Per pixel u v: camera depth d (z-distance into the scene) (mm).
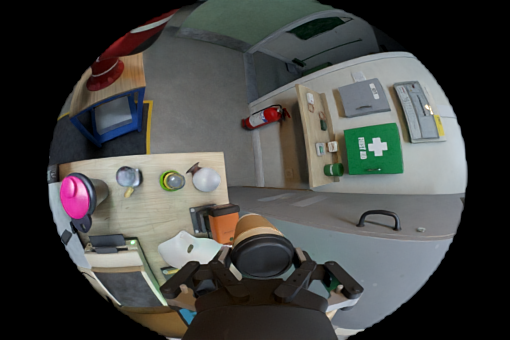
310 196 727
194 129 1370
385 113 729
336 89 950
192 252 442
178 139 1286
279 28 1137
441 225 156
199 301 70
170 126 1238
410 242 175
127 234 351
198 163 462
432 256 117
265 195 869
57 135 469
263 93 1862
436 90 325
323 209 488
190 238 449
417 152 611
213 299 75
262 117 1347
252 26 1108
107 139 817
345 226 322
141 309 283
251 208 597
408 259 168
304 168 1283
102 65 219
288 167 1412
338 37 1295
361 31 932
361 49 1450
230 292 77
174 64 1186
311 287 354
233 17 906
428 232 167
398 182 730
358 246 263
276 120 1340
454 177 380
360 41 1229
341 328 232
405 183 693
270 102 1478
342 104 947
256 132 1673
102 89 350
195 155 496
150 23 96
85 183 168
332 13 630
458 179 341
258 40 1400
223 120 1543
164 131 1209
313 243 352
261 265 147
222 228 362
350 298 68
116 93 401
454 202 201
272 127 1504
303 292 83
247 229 174
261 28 1150
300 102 909
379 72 655
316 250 346
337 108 983
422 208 291
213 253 459
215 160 536
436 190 512
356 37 1154
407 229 219
